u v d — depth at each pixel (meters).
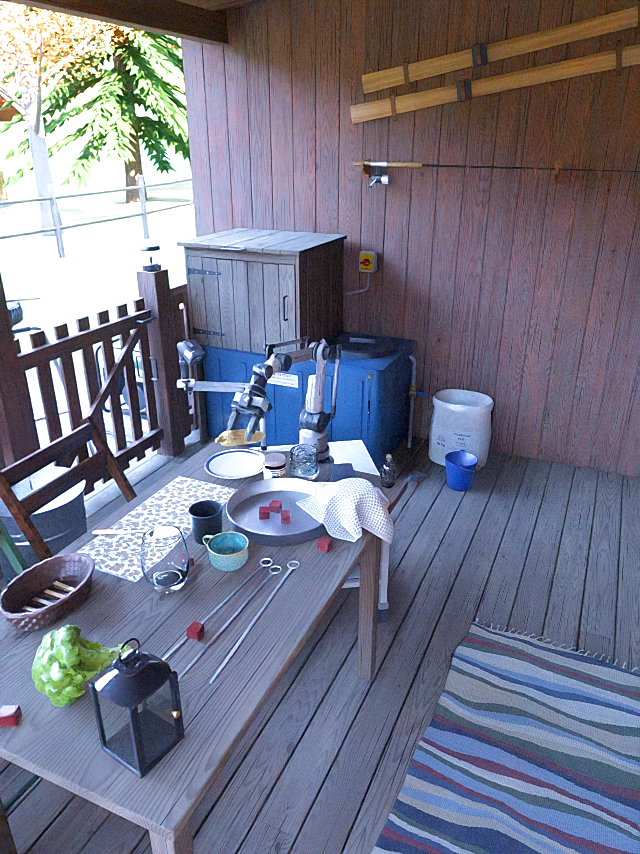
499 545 2.969
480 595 2.630
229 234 3.664
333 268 3.593
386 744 1.996
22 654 1.320
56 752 1.111
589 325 3.347
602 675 2.233
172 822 0.998
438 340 3.712
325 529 1.719
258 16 3.447
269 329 3.400
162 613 1.434
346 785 1.862
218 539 1.606
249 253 3.279
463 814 1.776
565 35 2.906
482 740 1.993
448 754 1.949
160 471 3.593
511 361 3.585
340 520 1.734
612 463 3.567
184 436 3.845
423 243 3.539
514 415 3.694
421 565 2.813
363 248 3.690
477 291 3.517
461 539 2.994
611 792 1.835
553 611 2.542
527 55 3.014
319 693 2.168
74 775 1.071
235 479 1.990
